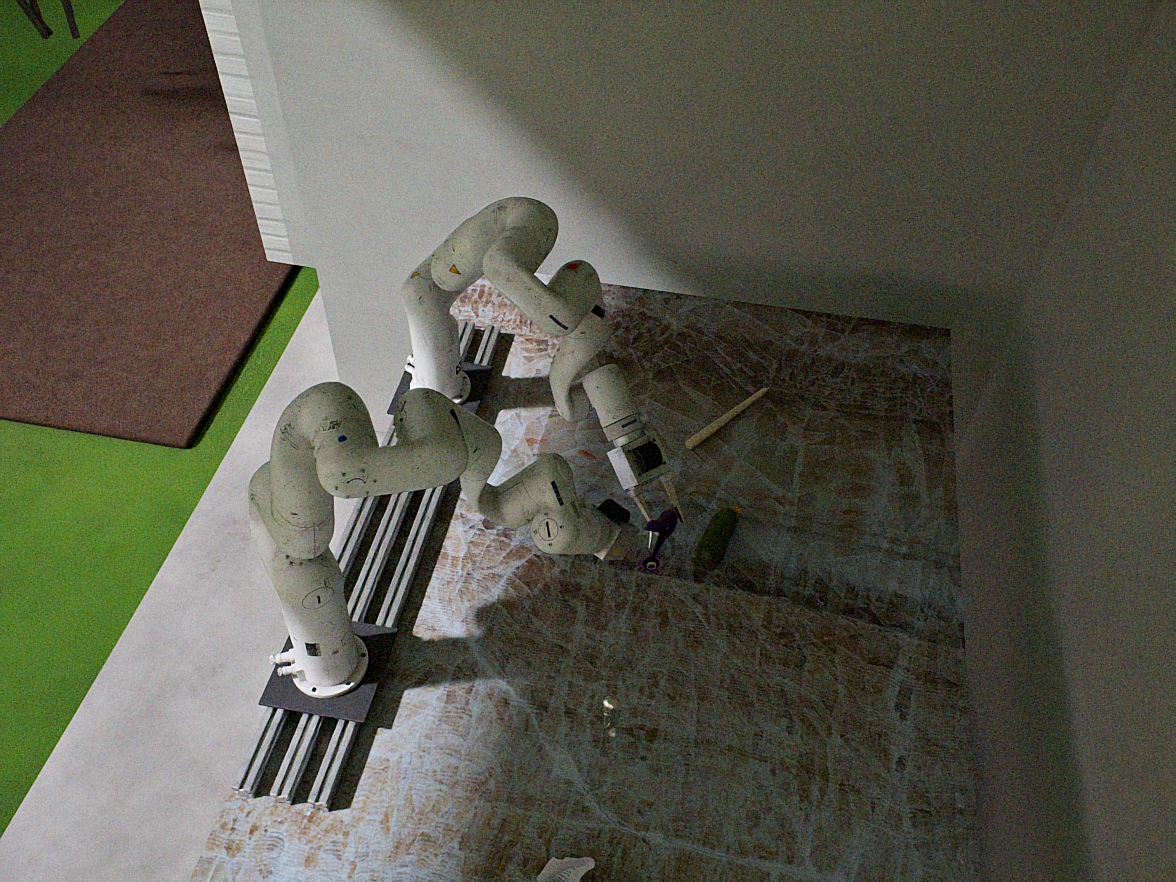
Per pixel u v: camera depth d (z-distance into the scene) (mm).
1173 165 1898
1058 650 2030
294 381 3631
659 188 2618
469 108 2565
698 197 2615
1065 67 2242
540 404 2339
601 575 2048
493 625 1971
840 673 1922
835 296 2750
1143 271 1936
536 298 1838
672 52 2367
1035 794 2044
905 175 2473
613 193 2654
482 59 2468
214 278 4295
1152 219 1942
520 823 1735
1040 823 2000
